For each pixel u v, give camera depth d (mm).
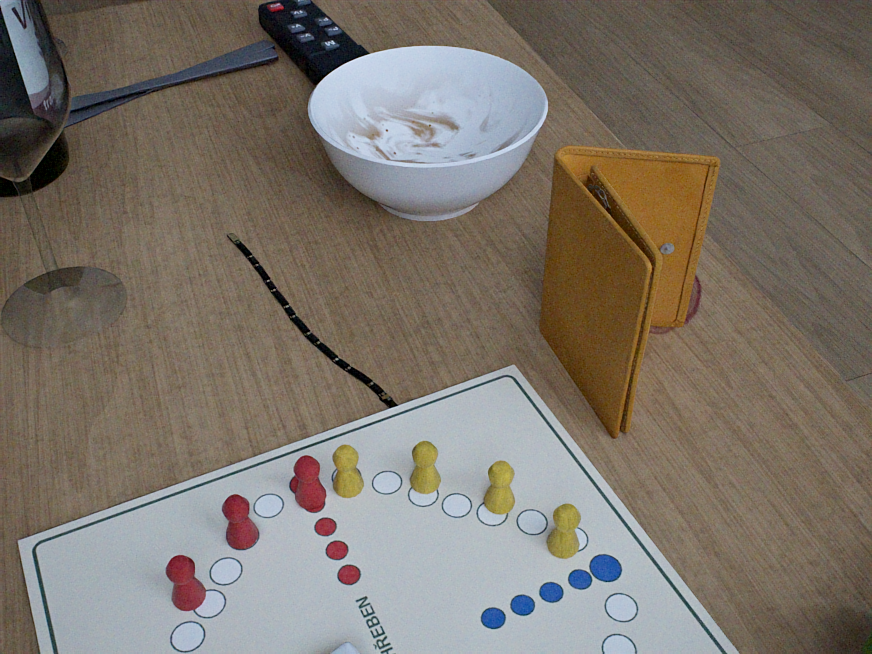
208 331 549
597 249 450
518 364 528
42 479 471
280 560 433
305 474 439
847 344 1195
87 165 677
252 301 568
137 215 632
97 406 507
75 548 438
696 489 464
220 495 460
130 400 510
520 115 638
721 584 425
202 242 610
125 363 531
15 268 593
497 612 413
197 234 616
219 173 668
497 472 436
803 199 1423
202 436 491
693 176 481
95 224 625
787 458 477
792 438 487
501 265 591
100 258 599
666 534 445
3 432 494
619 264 433
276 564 431
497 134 655
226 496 459
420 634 405
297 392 513
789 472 471
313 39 767
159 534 444
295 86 757
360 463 474
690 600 416
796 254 1328
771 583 425
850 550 437
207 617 412
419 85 671
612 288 446
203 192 651
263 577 426
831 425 493
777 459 477
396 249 603
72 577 427
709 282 577
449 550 436
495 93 656
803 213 1398
